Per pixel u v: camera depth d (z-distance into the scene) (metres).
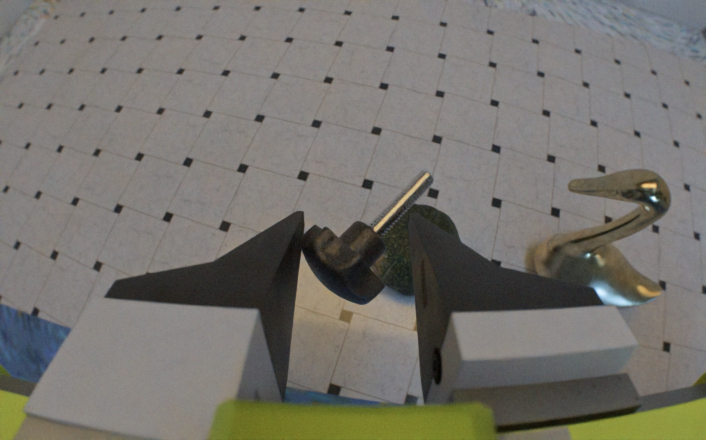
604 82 0.400
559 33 0.430
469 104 0.377
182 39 0.417
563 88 0.392
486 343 0.063
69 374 0.052
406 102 0.376
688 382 0.268
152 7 0.446
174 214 0.326
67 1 0.468
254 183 0.339
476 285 0.080
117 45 0.418
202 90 0.383
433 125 0.366
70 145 0.357
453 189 0.339
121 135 0.361
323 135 0.360
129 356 0.057
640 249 0.318
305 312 0.296
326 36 0.414
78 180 0.340
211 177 0.341
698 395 0.066
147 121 0.368
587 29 0.438
